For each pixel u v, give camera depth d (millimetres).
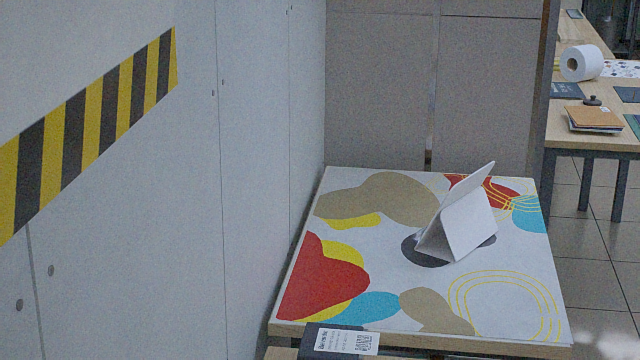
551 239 3961
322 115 2566
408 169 2645
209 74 1251
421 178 2477
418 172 2521
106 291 895
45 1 714
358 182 2443
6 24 652
